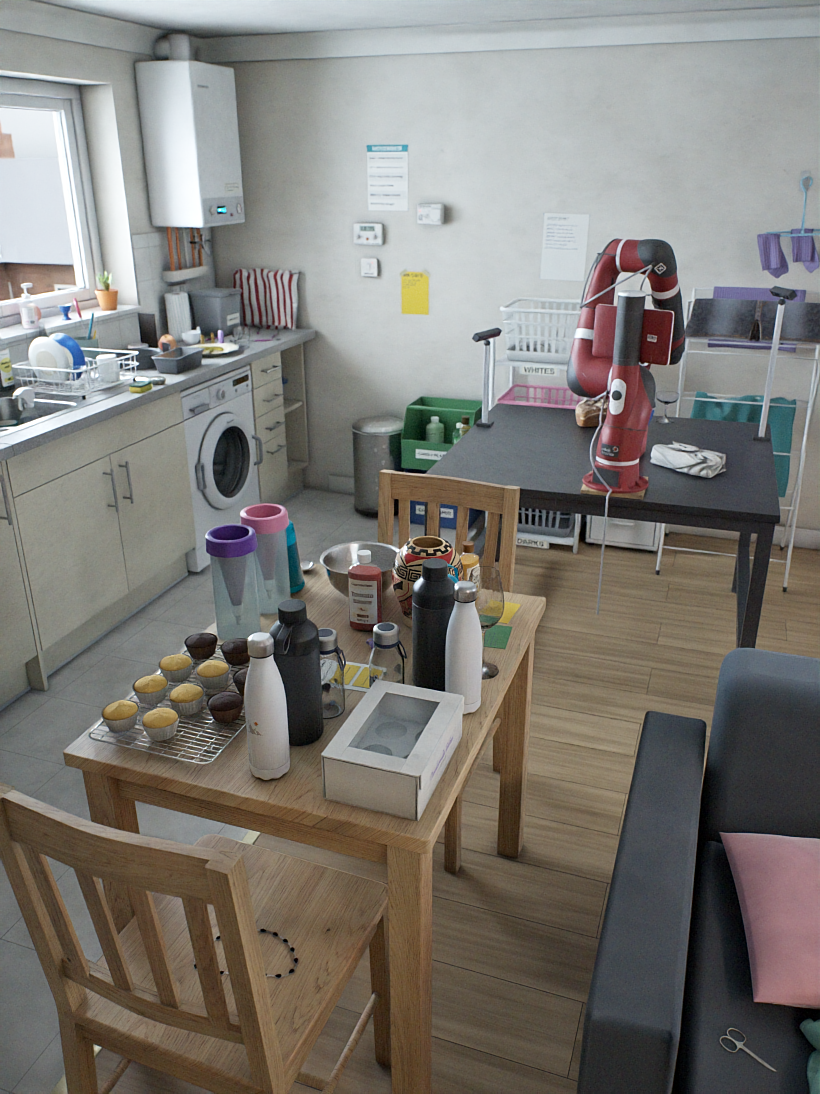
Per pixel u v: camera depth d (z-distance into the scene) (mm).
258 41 4280
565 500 2889
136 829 1728
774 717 1724
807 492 4251
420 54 4103
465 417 4548
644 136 3923
